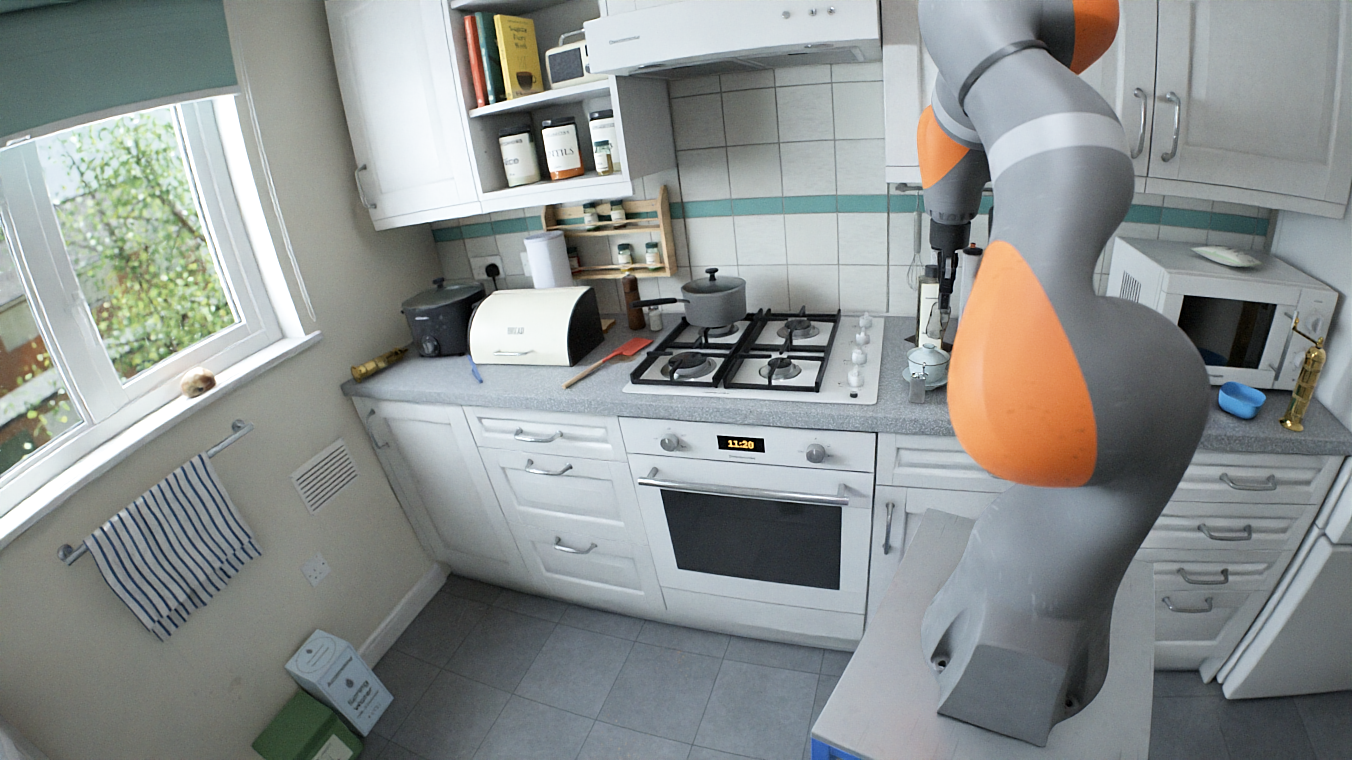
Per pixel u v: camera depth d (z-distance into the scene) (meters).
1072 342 0.376
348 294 1.531
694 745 1.375
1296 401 0.858
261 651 1.218
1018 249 0.414
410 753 1.333
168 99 0.848
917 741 0.525
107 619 0.796
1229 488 0.962
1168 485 0.406
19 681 0.548
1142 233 1.264
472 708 1.487
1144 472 0.392
